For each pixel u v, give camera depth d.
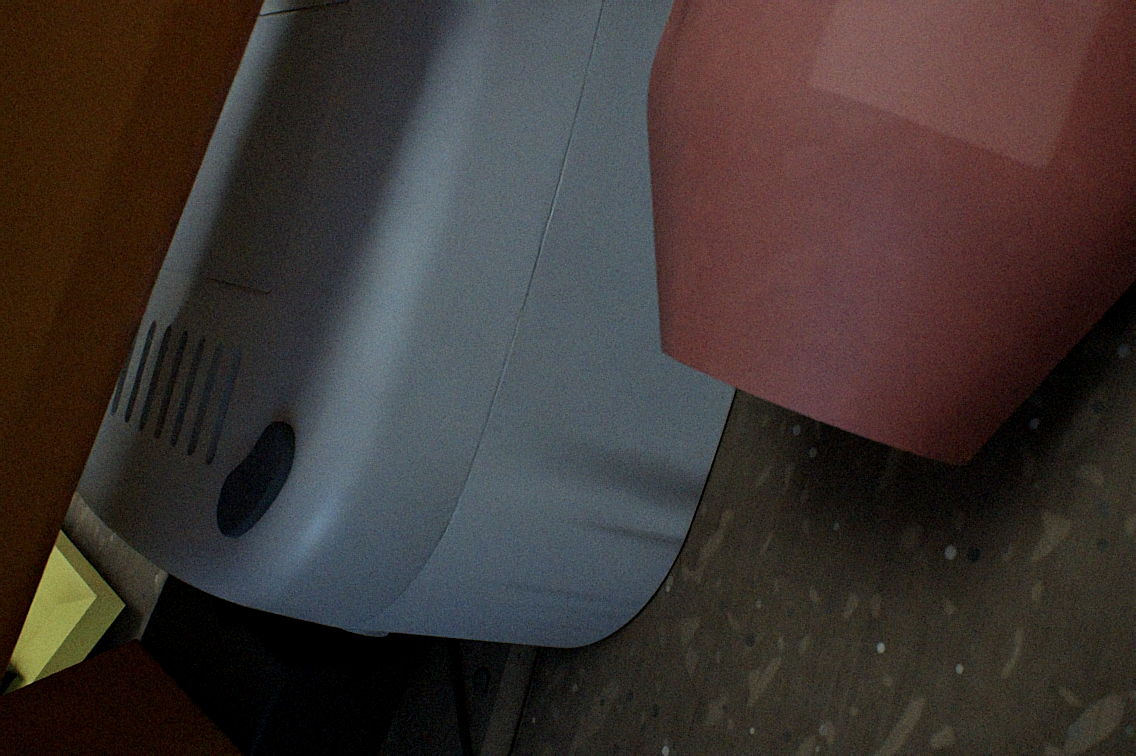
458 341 0.101
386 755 0.145
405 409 0.100
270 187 0.117
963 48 0.073
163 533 0.118
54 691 0.128
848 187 0.075
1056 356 0.084
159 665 0.131
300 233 0.110
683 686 0.113
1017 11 0.073
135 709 0.127
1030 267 0.076
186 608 0.131
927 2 0.073
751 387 0.081
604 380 0.108
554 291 0.104
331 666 0.126
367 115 0.106
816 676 0.102
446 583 0.108
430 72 0.100
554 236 0.103
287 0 0.123
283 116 0.119
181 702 0.128
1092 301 0.080
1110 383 0.089
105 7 0.078
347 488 0.100
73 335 0.085
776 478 0.110
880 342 0.078
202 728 0.125
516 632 0.117
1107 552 0.087
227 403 0.115
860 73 0.074
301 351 0.105
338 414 0.100
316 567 0.103
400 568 0.105
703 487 0.116
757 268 0.079
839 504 0.104
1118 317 0.090
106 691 0.128
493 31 0.100
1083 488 0.089
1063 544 0.089
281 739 0.125
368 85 0.107
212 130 0.087
